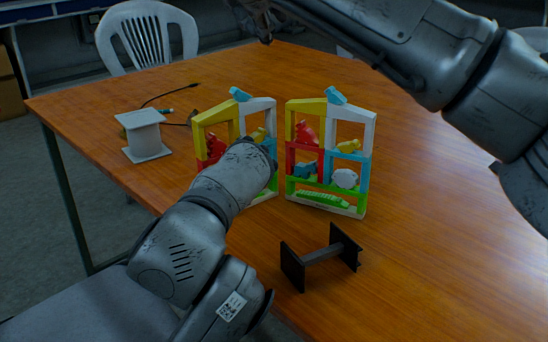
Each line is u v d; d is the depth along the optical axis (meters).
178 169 0.902
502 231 0.710
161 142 0.998
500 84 0.281
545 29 1.393
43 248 1.872
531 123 0.286
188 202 0.478
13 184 2.319
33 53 3.424
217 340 0.432
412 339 0.538
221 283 0.426
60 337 0.961
